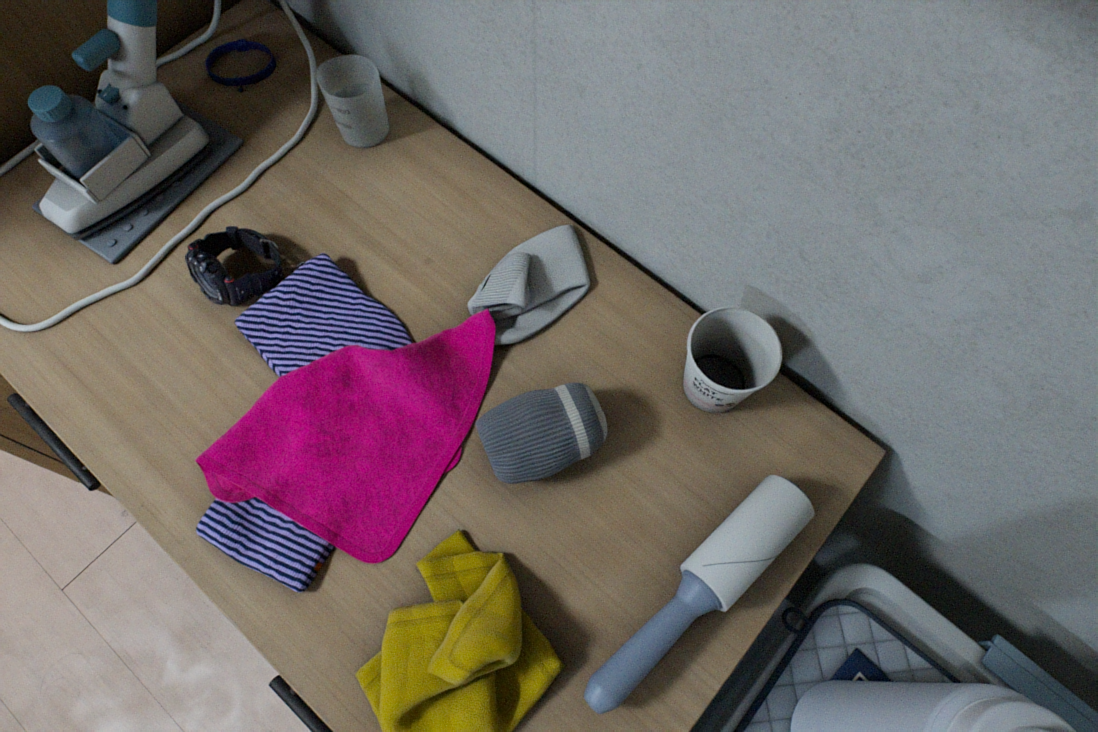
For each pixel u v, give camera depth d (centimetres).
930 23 32.0
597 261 63.8
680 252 59.5
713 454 57.1
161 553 132.8
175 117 63.4
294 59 72.4
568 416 52.5
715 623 52.1
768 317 57.6
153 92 60.1
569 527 54.6
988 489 54.0
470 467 56.2
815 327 54.3
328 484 54.6
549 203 68.7
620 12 44.5
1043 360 41.5
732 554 49.6
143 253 63.1
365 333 59.7
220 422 57.2
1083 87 29.6
